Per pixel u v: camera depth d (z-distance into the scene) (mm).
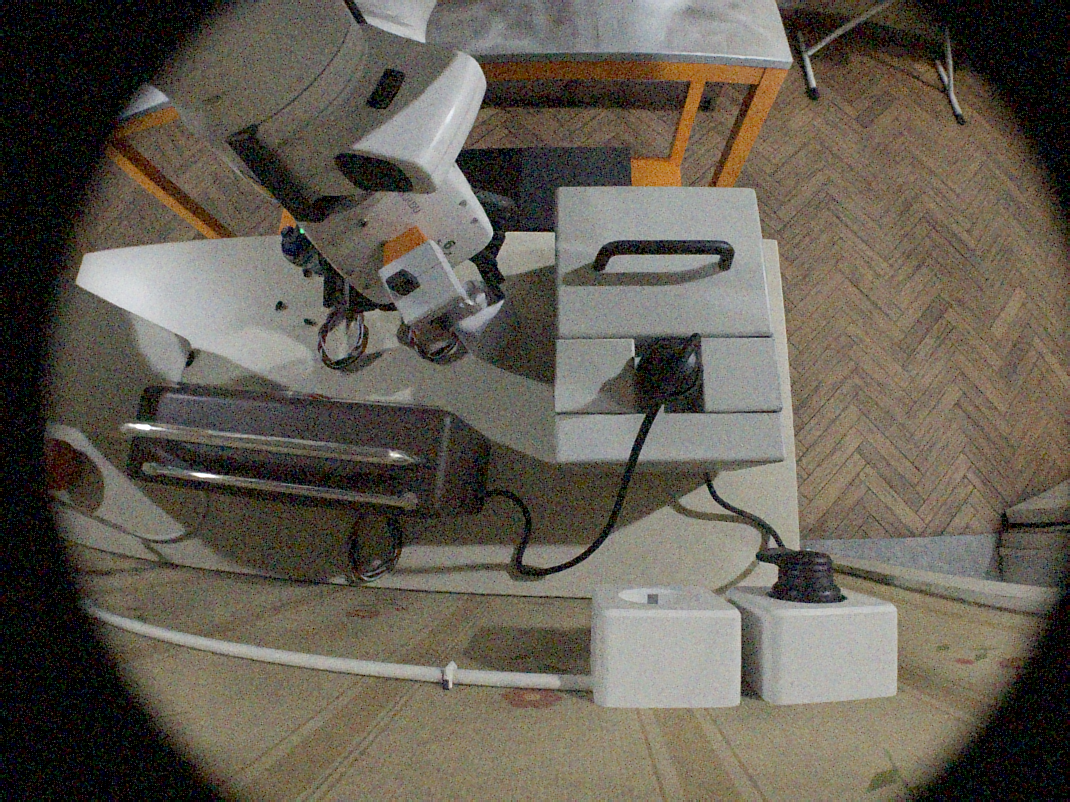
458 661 248
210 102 151
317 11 154
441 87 181
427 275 250
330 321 485
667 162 1275
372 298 312
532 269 497
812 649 200
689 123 1129
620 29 590
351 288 313
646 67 606
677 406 358
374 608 354
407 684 211
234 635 252
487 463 437
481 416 463
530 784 135
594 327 350
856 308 1334
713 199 373
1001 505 1200
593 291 356
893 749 144
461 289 257
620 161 1160
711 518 439
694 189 375
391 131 175
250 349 483
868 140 1469
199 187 1468
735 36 587
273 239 512
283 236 427
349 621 311
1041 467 1220
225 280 502
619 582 428
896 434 1251
